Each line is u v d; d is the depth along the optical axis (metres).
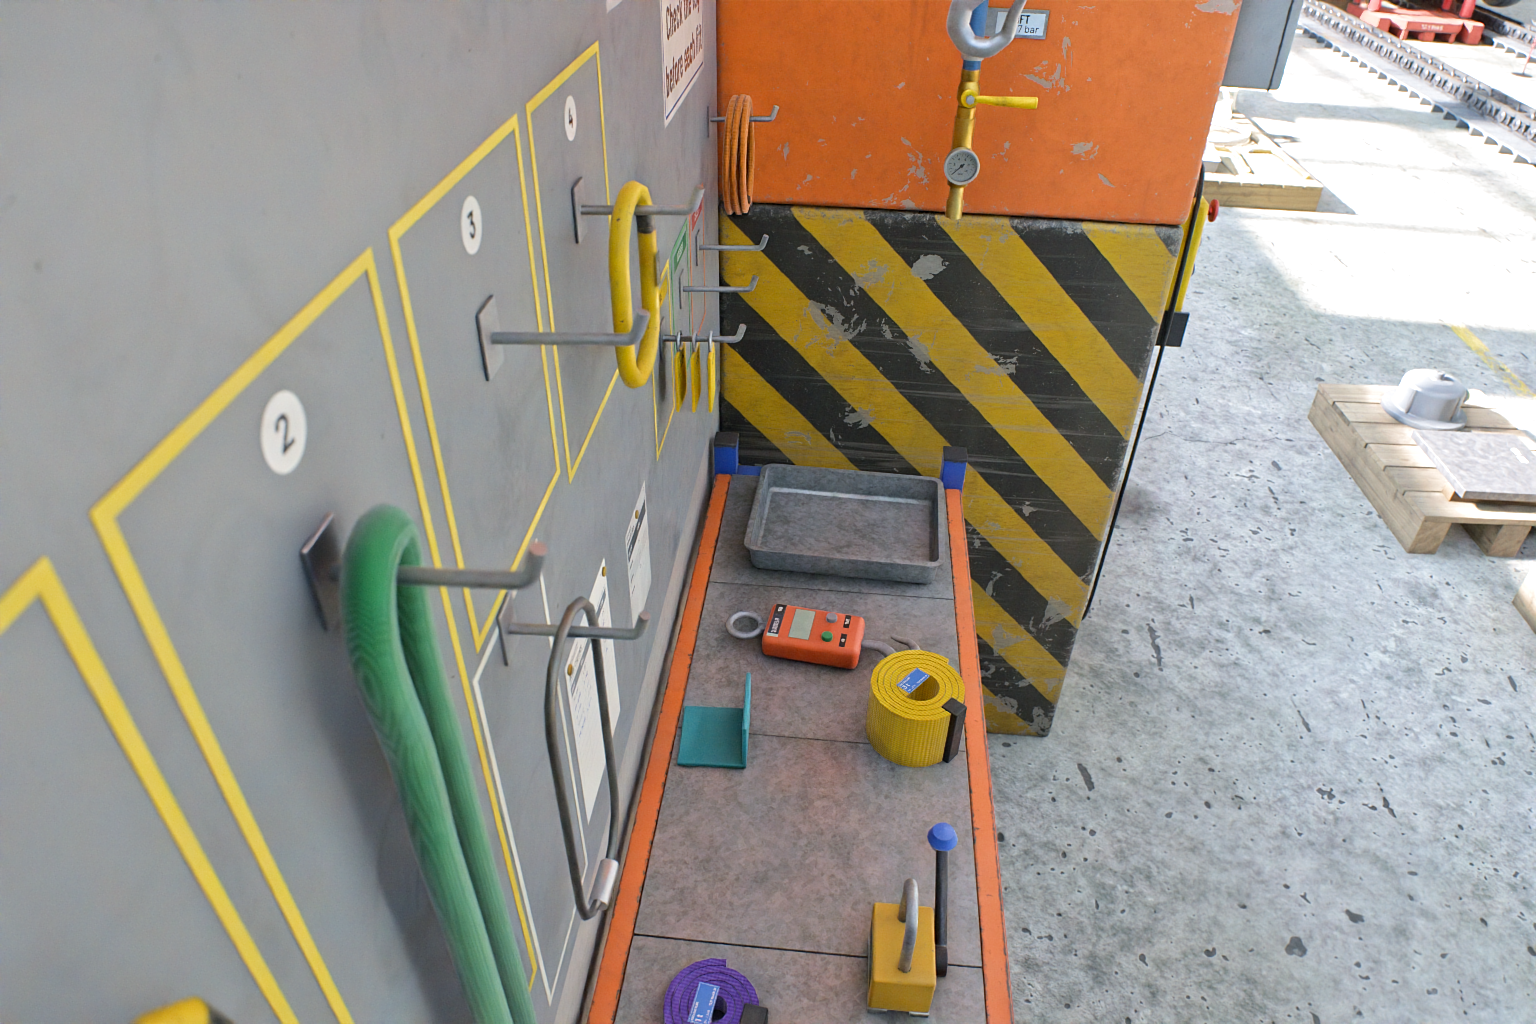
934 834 1.092
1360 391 3.459
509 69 0.600
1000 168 1.600
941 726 1.259
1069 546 2.028
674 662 1.448
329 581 0.421
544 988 0.831
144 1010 0.317
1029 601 2.123
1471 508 2.899
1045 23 1.463
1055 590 2.099
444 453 0.546
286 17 0.361
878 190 1.641
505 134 0.601
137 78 0.287
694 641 1.483
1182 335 1.833
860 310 1.771
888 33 1.497
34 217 0.253
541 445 0.726
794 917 1.124
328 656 0.430
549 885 0.828
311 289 0.396
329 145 0.400
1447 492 2.932
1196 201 1.692
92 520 0.283
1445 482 3.008
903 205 1.653
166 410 0.313
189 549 0.330
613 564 0.996
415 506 0.512
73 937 0.283
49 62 0.253
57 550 0.270
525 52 0.626
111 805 0.298
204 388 0.332
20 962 0.263
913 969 1.004
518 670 0.706
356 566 0.398
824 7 1.485
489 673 0.645
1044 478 1.938
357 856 0.469
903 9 1.475
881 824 1.226
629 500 1.053
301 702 0.410
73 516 0.276
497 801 0.677
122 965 0.305
